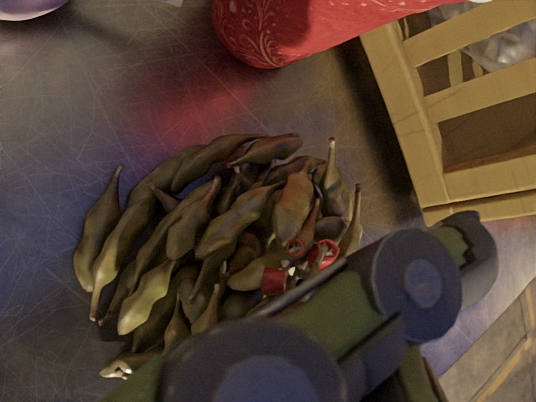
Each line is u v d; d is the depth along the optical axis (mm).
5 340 133
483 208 206
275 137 188
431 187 227
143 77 175
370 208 232
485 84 190
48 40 155
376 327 60
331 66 232
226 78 197
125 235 144
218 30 194
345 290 65
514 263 311
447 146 257
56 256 148
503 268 301
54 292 146
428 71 259
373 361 58
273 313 64
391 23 216
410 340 62
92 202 158
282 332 52
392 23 216
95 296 140
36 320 141
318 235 160
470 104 200
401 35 219
